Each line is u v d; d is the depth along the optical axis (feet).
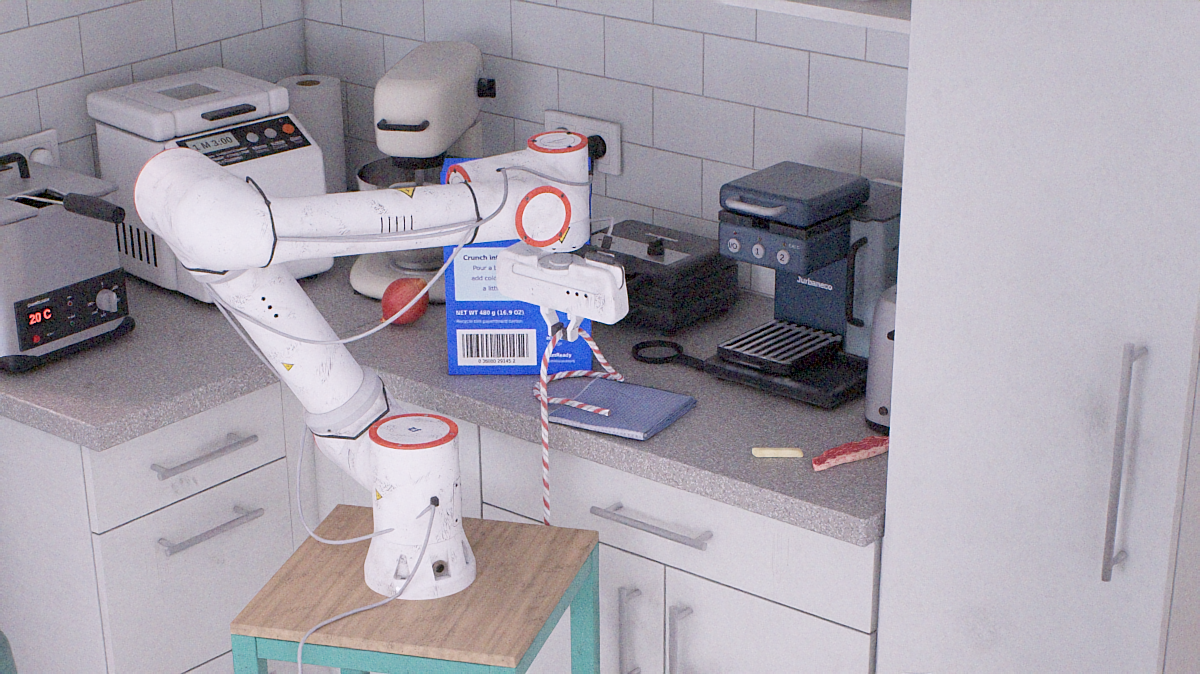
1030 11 8.954
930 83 9.355
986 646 10.202
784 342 11.616
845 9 10.561
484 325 11.698
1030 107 9.104
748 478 10.642
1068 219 9.175
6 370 12.035
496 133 13.591
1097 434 9.446
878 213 11.222
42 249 11.789
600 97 12.988
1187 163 8.763
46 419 11.593
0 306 11.795
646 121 12.839
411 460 10.247
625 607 11.388
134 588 12.014
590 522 11.507
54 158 13.161
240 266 9.662
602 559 11.547
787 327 11.797
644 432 11.012
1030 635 10.028
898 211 11.242
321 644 10.261
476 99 12.923
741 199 11.244
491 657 10.038
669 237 12.463
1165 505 9.362
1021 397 9.617
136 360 12.115
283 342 10.289
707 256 12.211
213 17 13.763
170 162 9.904
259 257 9.611
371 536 10.473
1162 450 9.279
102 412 11.511
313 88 13.773
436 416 10.515
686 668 11.445
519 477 11.717
